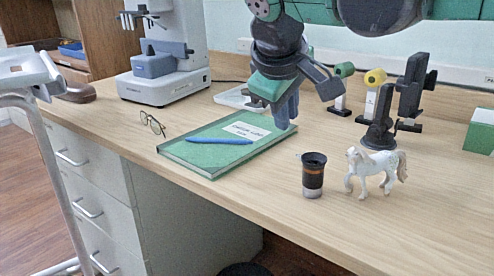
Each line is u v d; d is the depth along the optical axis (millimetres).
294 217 524
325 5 242
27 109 771
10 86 653
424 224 504
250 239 1397
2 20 1692
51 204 1829
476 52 771
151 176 895
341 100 858
